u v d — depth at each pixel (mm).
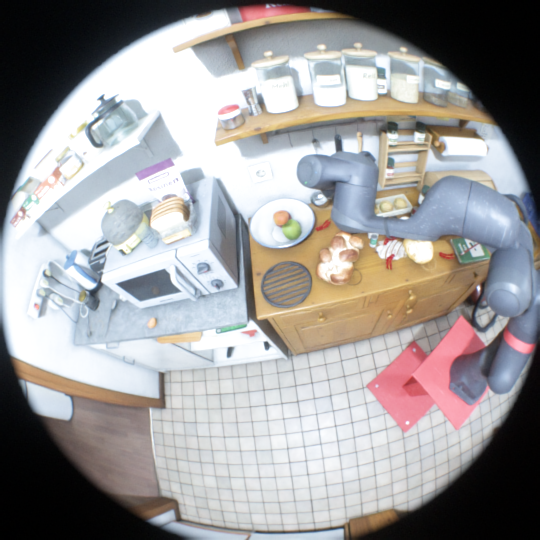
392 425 1188
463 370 602
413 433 1115
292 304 807
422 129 648
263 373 1563
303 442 1277
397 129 672
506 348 350
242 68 490
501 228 243
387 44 407
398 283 769
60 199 737
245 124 551
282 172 884
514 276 237
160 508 944
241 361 1517
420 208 370
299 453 1242
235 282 821
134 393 1312
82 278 954
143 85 480
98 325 937
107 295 1013
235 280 826
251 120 557
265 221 990
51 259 882
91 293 1038
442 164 840
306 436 1293
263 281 876
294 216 979
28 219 560
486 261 703
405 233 411
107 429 1522
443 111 450
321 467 1161
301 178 504
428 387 694
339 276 776
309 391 1438
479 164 802
